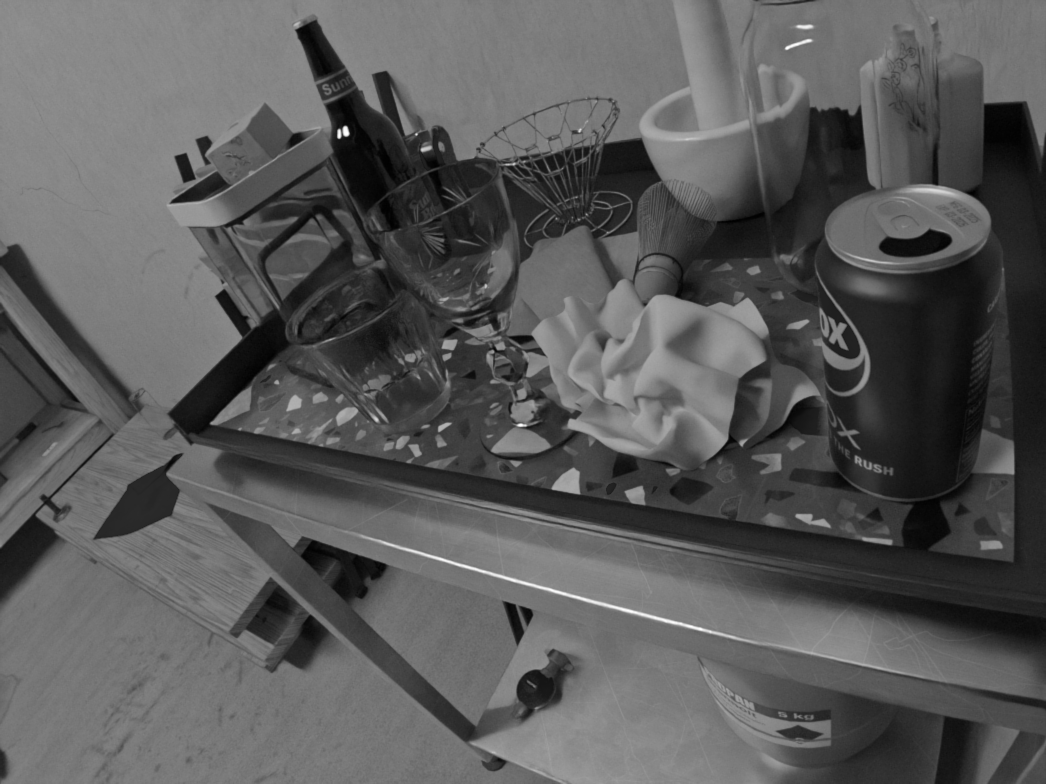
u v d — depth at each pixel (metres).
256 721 1.186
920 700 0.234
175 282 1.385
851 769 0.691
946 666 0.225
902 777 0.662
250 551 0.600
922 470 0.237
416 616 1.260
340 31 0.735
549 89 0.673
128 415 2.334
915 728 0.695
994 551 0.228
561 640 0.967
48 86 1.089
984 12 0.438
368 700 1.146
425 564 0.375
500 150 0.759
